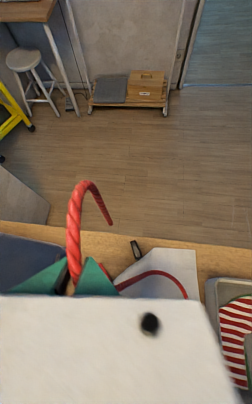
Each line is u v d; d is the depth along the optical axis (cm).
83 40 152.9
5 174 93.8
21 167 161.4
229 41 200.5
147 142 160.0
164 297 37.5
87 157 159.3
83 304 5.8
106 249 42.2
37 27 149.3
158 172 148.1
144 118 170.6
